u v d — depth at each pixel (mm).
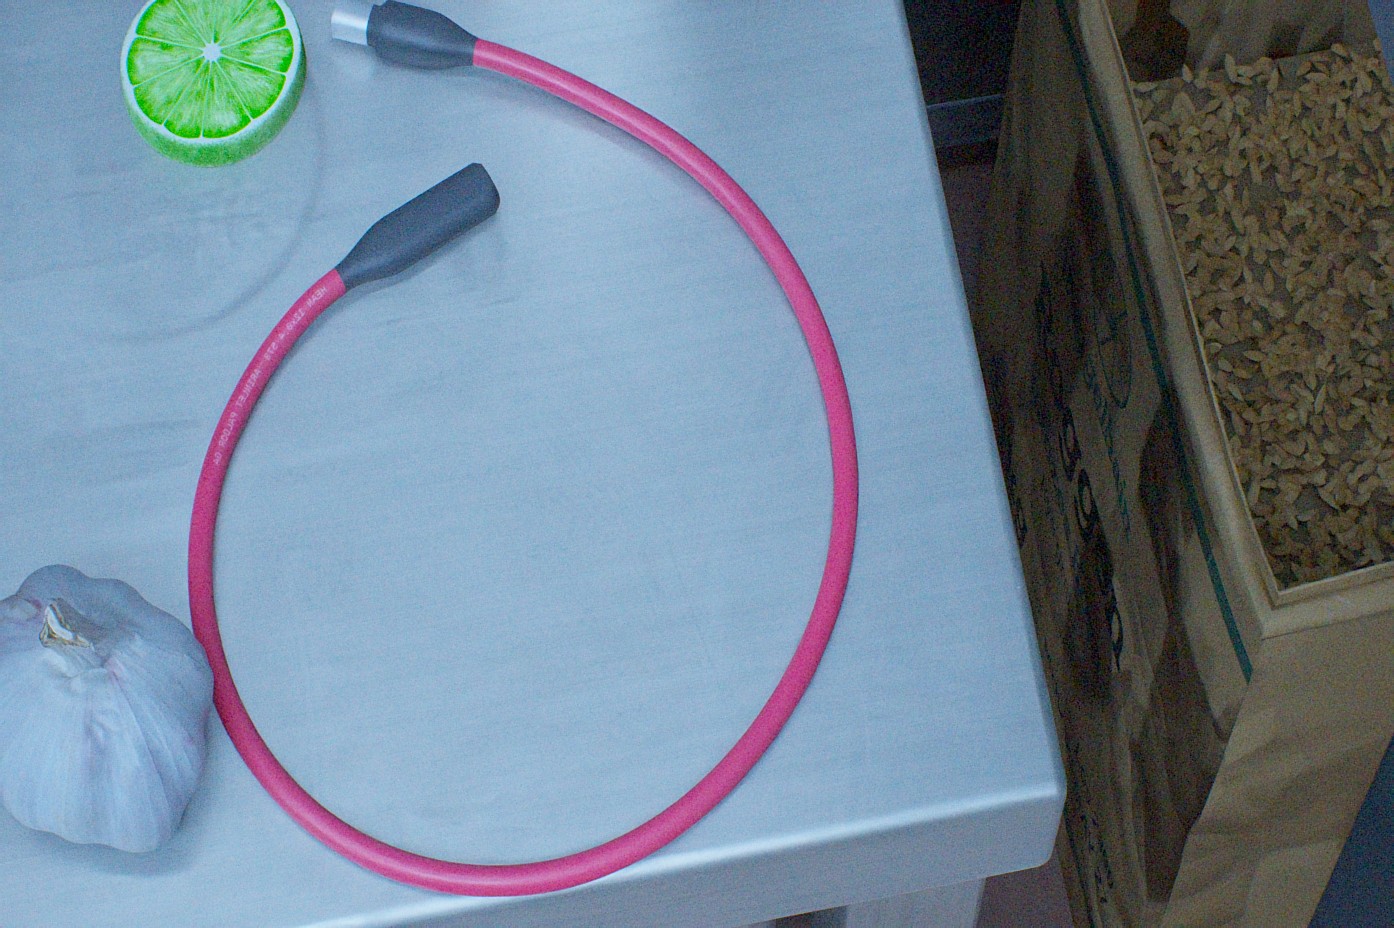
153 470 712
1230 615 1191
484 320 730
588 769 679
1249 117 1449
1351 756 1278
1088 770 1481
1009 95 1491
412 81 760
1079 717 1483
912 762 680
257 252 738
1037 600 1553
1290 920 1431
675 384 722
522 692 687
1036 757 681
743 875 678
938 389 722
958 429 717
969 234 1787
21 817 646
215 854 670
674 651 692
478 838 672
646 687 688
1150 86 1457
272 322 730
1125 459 1331
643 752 681
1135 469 1316
